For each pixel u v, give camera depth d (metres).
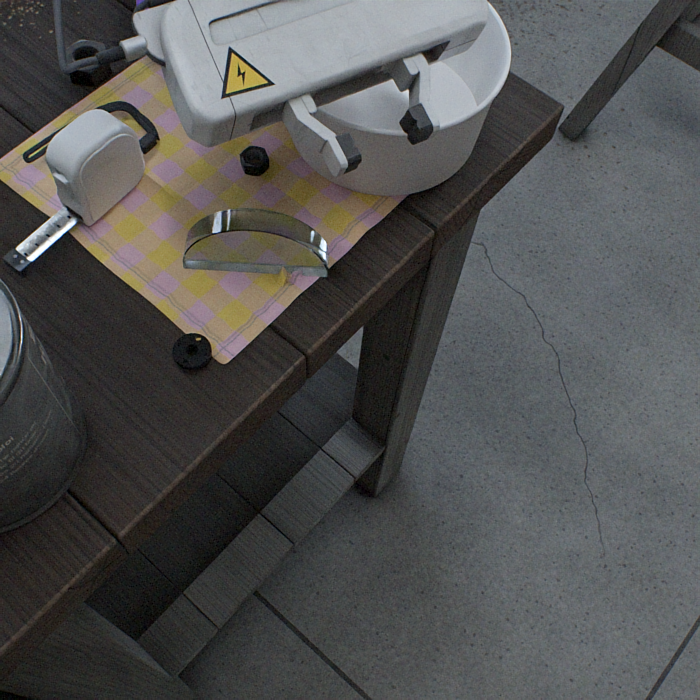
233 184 0.599
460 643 1.309
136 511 0.489
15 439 0.410
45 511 0.486
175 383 0.527
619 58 1.571
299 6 0.469
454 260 0.808
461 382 1.516
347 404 1.213
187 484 0.514
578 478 1.443
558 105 0.650
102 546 0.479
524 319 1.583
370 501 1.406
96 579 0.493
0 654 0.451
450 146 0.565
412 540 1.380
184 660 1.044
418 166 0.571
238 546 1.112
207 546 1.110
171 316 0.548
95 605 1.069
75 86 0.636
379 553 1.367
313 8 0.471
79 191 0.542
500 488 1.428
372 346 0.978
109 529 0.485
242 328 0.546
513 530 1.395
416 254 0.588
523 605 1.340
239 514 1.131
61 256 0.566
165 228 0.579
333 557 1.361
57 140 0.529
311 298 0.560
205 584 1.087
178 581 1.087
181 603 1.075
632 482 1.444
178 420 0.516
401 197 0.601
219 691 1.261
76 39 0.658
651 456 1.468
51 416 0.441
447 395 1.503
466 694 1.275
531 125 0.640
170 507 0.516
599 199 1.722
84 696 0.753
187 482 0.511
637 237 1.683
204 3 0.450
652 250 1.670
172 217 0.584
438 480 1.429
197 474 0.516
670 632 1.332
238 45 0.451
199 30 0.447
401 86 0.500
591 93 1.669
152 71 0.644
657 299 1.617
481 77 0.619
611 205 1.716
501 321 1.578
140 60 0.649
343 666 1.285
